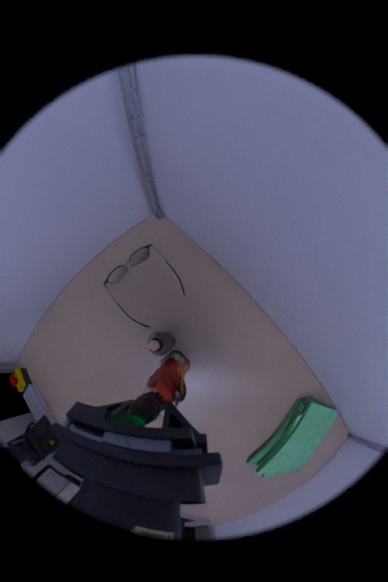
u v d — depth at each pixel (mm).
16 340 196
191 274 316
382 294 56
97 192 195
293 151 56
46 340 256
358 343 105
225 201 169
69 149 77
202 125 82
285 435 185
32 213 108
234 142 85
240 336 283
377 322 69
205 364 266
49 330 265
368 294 74
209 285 310
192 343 277
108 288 303
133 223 343
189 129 94
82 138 76
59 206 150
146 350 270
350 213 55
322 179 57
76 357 254
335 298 120
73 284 303
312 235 105
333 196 60
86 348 263
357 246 66
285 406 236
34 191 83
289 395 244
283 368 263
